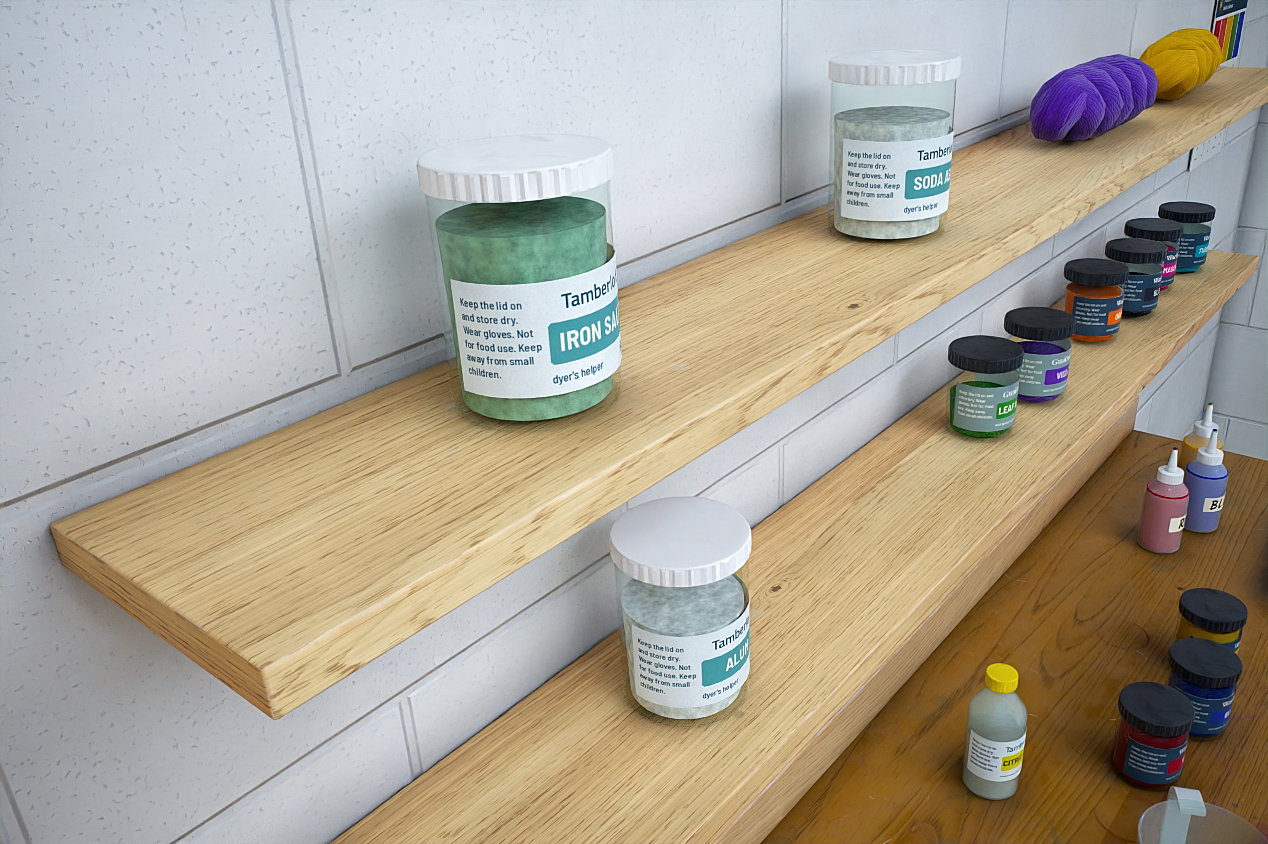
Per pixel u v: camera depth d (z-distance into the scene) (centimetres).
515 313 51.7
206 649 40.6
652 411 56.2
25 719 50.2
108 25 45.8
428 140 60.2
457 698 73.3
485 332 52.5
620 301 73.1
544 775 71.1
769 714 75.4
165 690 55.6
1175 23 163.8
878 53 82.8
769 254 81.6
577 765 71.8
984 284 129.2
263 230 53.7
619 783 70.0
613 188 73.2
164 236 49.8
